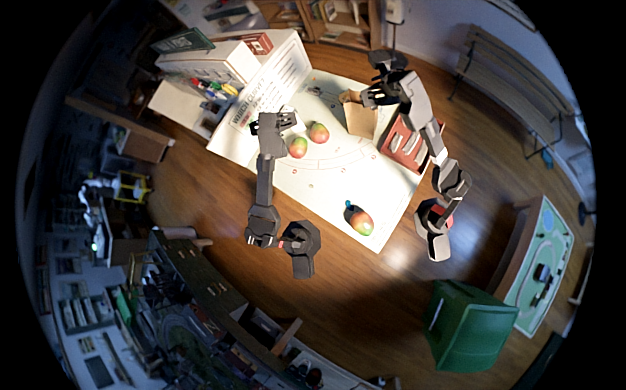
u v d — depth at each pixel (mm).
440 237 696
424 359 1294
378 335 1497
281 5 1650
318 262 1760
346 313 1622
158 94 1181
